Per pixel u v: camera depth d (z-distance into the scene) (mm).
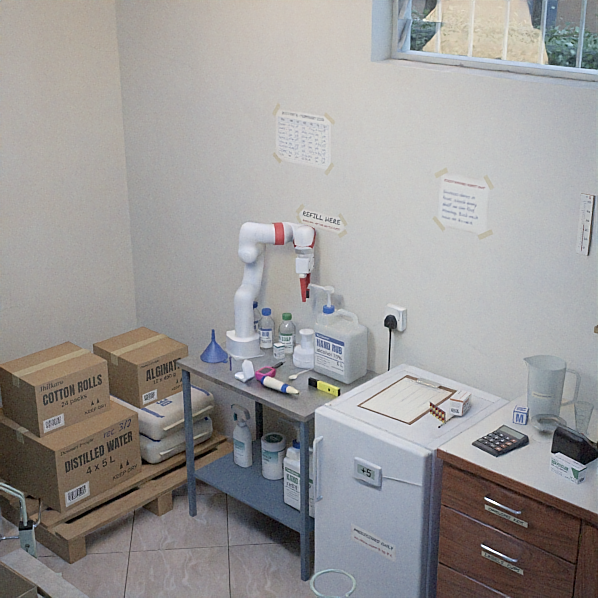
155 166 4651
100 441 4239
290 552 4109
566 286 3321
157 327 4981
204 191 4459
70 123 4516
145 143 4657
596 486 2899
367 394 3592
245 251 3974
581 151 3155
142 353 4542
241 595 3851
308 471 3768
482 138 3392
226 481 4219
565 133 3176
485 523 3086
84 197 4670
